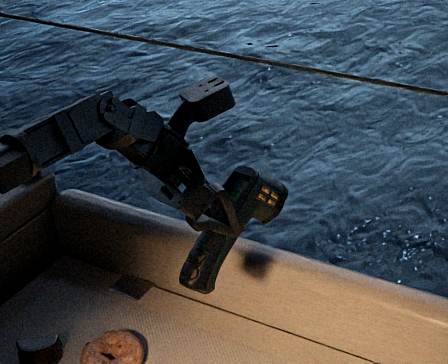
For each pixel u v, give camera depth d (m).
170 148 0.795
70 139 0.715
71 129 0.716
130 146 0.774
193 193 0.755
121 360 1.035
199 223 0.806
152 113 0.780
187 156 0.803
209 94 0.782
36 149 0.696
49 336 1.076
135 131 0.760
